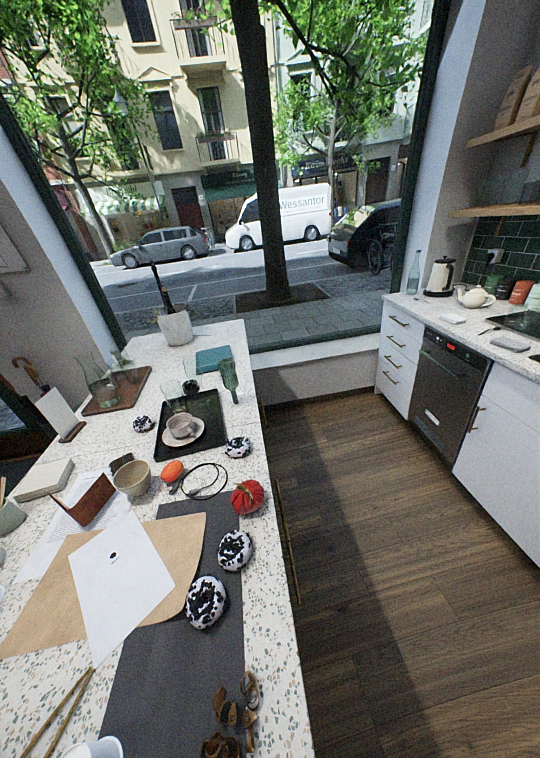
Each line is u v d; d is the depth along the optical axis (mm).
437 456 1862
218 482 788
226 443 918
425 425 1793
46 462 949
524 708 1005
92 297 2014
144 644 511
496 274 1775
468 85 1513
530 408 1101
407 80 4204
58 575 632
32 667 515
